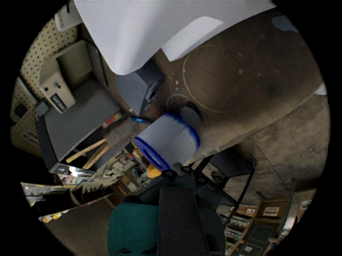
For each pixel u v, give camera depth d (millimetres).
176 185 87
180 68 134
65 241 519
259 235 786
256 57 67
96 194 1811
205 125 171
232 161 1255
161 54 138
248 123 113
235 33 65
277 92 69
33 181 247
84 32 256
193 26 56
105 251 976
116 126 395
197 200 83
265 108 88
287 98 64
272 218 867
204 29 58
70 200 936
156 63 156
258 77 76
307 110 443
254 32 53
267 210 1089
